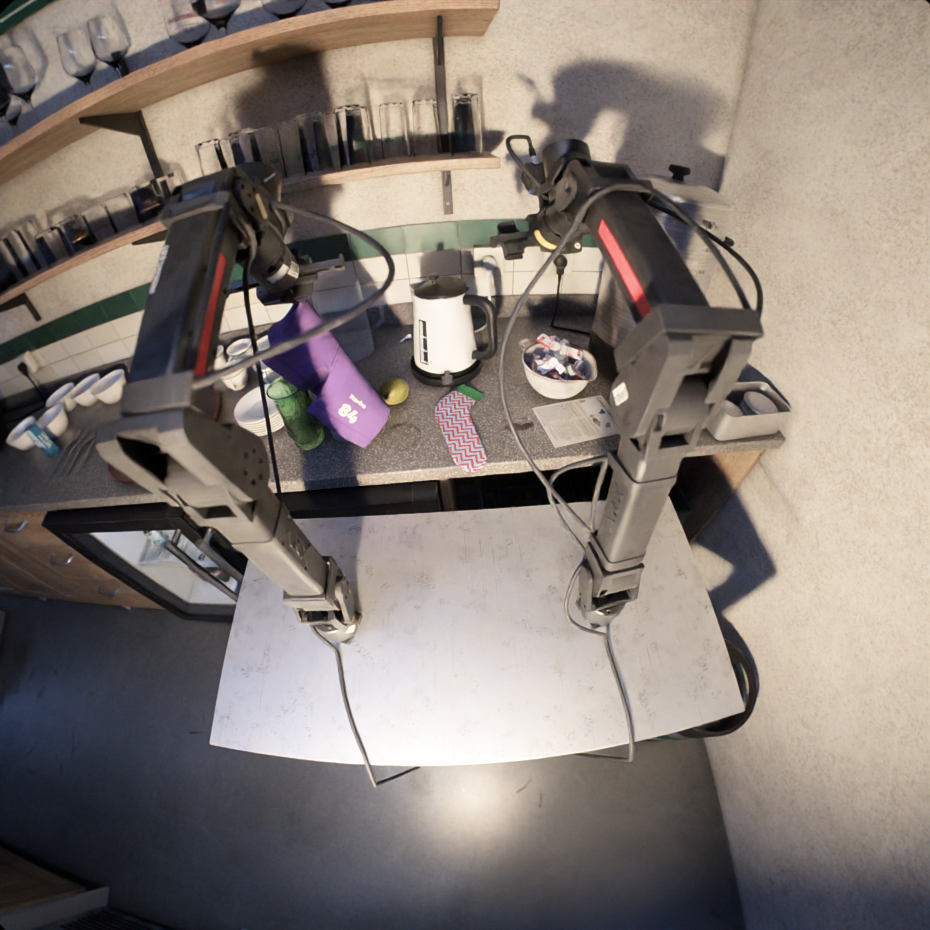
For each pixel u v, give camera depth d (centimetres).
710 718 42.1
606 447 72.7
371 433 68.5
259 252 32.5
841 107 36.0
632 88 60.3
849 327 51.2
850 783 44.6
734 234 77.4
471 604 56.6
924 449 38.9
